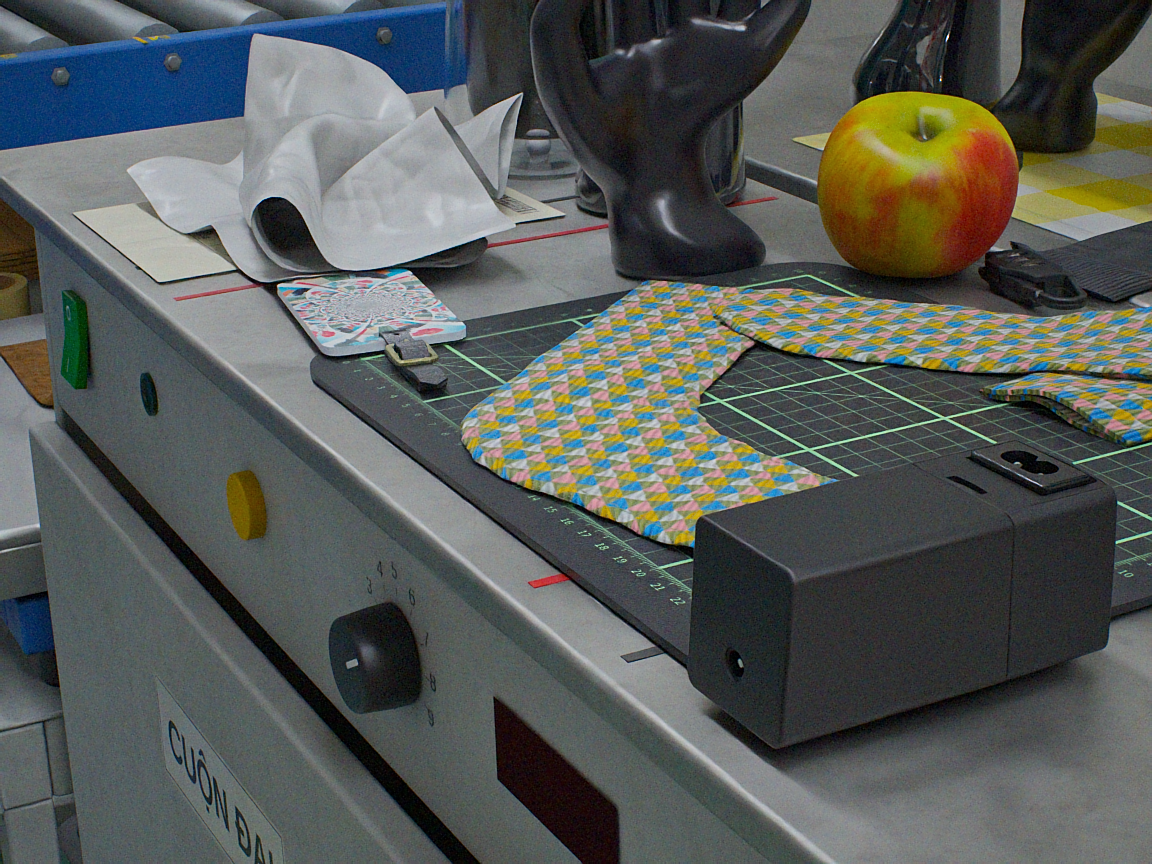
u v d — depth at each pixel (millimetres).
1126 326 720
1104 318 730
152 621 925
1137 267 810
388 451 658
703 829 534
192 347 768
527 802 630
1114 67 1266
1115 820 445
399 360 705
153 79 1674
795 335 728
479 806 668
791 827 448
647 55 794
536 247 867
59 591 1090
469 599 577
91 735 1086
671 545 576
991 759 471
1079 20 955
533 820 631
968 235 780
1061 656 499
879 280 798
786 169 978
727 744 481
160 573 910
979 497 490
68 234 910
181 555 1154
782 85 1153
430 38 1775
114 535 959
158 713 946
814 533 474
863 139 779
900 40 1054
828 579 459
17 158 1045
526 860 642
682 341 724
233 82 1705
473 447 642
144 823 1015
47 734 1216
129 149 1055
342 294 787
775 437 649
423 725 700
